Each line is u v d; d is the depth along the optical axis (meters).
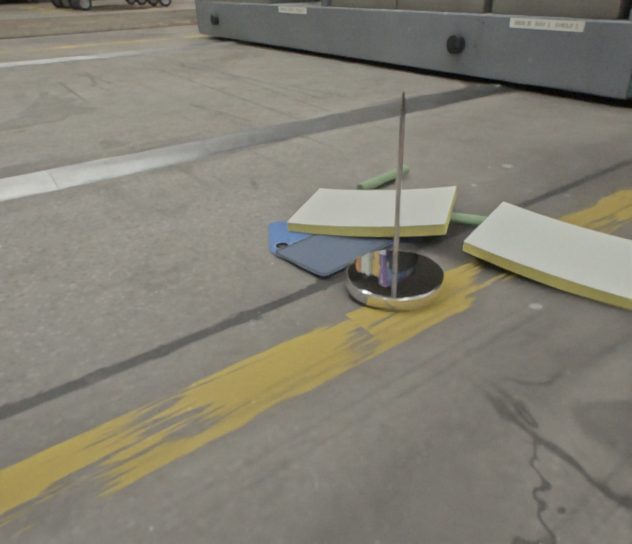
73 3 4.698
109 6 5.237
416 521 0.236
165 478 0.259
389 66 1.408
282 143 0.777
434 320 0.370
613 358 0.331
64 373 0.330
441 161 0.686
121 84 1.253
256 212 0.551
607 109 0.921
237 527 0.235
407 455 0.268
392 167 0.669
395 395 0.307
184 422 0.292
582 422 0.285
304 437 0.280
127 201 0.586
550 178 0.621
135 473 0.261
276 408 0.299
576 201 0.558
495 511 0.239
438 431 0.282
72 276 0.439
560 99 1.001
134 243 0.492
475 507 0.241
